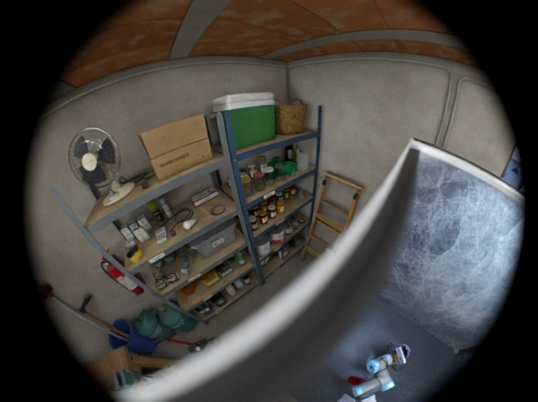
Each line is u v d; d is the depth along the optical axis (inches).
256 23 15.36
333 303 2.52
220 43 21.38
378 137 35.06
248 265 57.45
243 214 42.45
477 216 10.73
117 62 12.35
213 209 39.91
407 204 4.28
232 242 48.50
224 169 48.67
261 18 13.88
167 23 9.41
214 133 40.58
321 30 17.45
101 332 25.38
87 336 18.06
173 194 39.94
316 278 2.76
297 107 39.11
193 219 35.24
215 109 32.22
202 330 51.69
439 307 18.50
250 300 64.83
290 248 83.32
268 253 61.67
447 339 15.85
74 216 12.78
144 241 31.00
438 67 13.55
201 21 11.68
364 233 3.54
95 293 26.97
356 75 29.82
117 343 28.17
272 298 65.34
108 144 16.48
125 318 38.03
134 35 8.44
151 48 14.05
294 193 66.57
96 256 26.40
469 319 11.43
